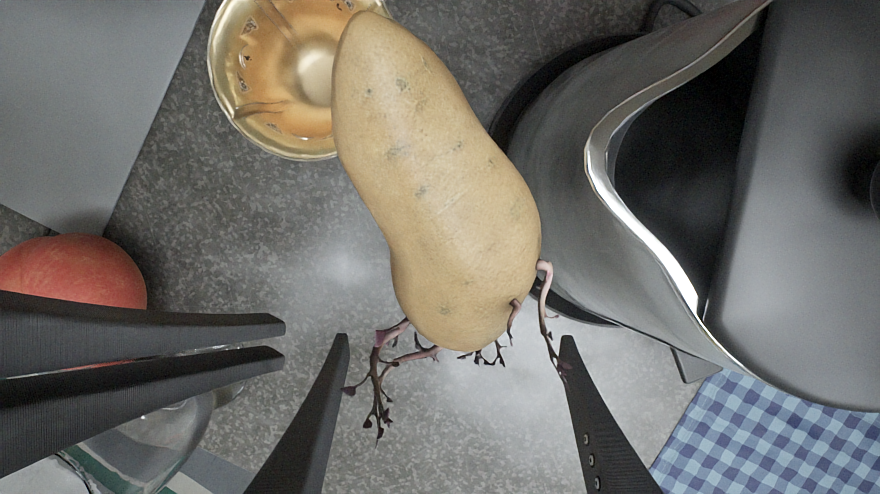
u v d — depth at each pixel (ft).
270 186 1.148
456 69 1.113
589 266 0.669
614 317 0.761
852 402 0.458
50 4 1.093
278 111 0.955
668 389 1.205
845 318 0.435
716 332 0.455
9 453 0.326
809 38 0.412
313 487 0.444
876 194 0.374
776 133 0.425
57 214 1.151
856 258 0.425
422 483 1.239
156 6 1.092
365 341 1.193
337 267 1.171
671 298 0.498
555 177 0.701
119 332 0.360
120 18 1.096
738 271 0.442
